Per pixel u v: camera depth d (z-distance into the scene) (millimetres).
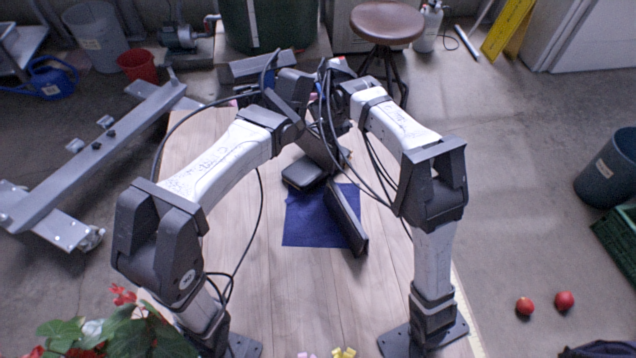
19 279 1537
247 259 832
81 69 2451
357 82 635
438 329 674
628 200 1901
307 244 860
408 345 717
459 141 488
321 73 717
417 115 2266
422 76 2521
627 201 1896
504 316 1503
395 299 785
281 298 778
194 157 1020
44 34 2391
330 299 780
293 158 1029
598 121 2284
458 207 516
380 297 786
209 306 562
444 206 505
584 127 2245
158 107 1950
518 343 1438
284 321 749
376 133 583
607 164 1689
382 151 1057
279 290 789
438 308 614
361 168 1014
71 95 2283
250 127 506
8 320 1433
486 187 1925
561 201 1883
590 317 1512
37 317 1444
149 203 396
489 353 1412
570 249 1709
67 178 1636
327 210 921
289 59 637
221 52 2256
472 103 2355
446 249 554
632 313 1528
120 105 2239
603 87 2507
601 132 2221
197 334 562
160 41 2370
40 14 2372
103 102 2251
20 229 1484
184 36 2362
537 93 2442
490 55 2648
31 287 1518
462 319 752
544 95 2431
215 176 433
